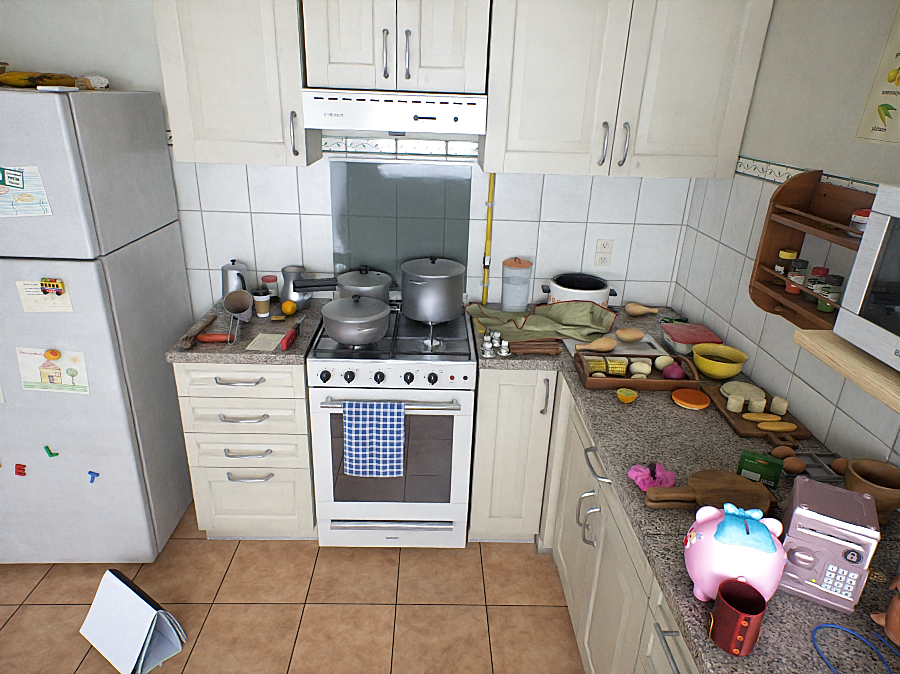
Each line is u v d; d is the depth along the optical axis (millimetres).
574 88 2033
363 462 2158
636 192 2488
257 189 2455
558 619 2173
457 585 2303
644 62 2006
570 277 2519
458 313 2393
